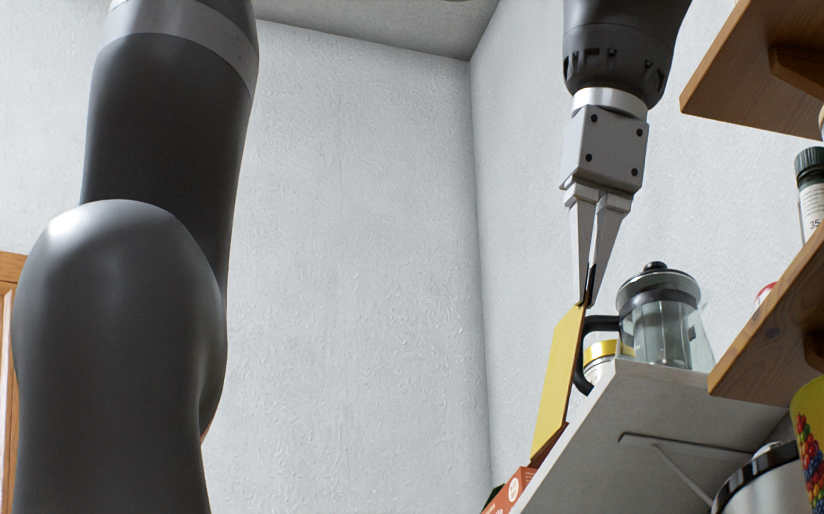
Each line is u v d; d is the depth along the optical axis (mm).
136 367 1781
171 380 1793
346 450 3550
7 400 3381
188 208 1964
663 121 3140
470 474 3605
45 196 3565
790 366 2389
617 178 2166
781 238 2767
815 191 2299
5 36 3665
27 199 3553
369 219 3746
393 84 3878
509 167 3701
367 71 3872
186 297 1829
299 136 3770
